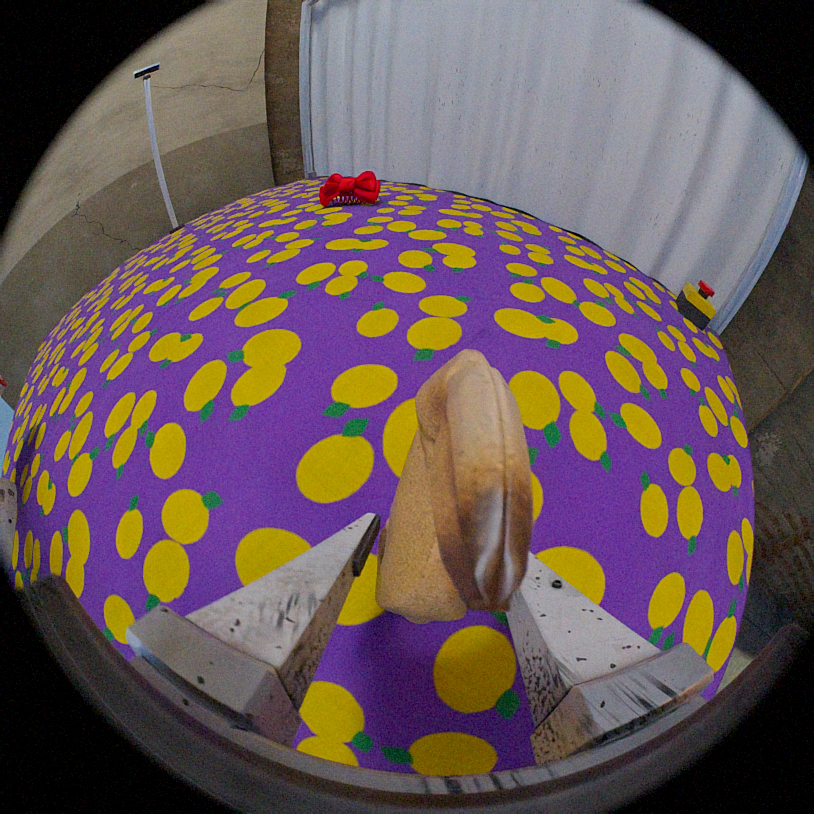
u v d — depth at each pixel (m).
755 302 0.285
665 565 0.109
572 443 0.164
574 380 0.199
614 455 0.160
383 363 0.194
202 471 0.131
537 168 0.440
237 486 0.130
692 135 0.143
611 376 0.207
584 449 0.162
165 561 0.092
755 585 0.429
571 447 0.162
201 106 0.335
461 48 0.249
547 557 0.121
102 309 0.258
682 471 0.152
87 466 0.105
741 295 0.250
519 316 0.243
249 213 0.492
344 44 0.305
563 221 0.488
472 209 0.487
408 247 0.322
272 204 0.530
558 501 0.140
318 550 0.062
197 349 0.193
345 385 0.180
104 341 0.200
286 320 0.219
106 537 0.082
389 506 0.135
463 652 0.091
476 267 0.299
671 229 0.316
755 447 0.457
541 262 0.337
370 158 0.647
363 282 0.260
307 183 0.725
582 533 0.128
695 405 0.199
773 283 0.212
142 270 0.343
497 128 0.416
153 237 0.584
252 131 0.605
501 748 0.051
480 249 0.337
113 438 0.128
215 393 0.167
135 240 0.516
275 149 0.819
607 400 0.190
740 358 0.391
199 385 0.170
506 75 0.283
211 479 0.129
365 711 0.066
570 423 0.174
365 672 0.081
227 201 0.774
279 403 0.167
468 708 0.070
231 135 0.549
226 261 0.307
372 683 0.078
